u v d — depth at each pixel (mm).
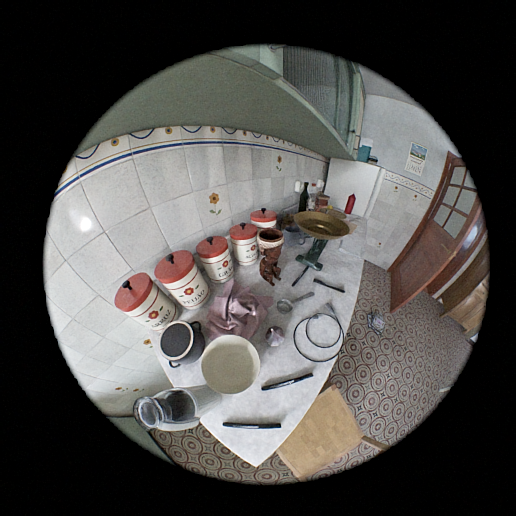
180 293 311
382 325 985
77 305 138
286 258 584
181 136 224
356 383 699
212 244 404
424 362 604
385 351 848
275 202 749
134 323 334
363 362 823
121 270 257
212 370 232
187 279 305
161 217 309
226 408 186
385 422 344
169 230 350
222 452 321
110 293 238
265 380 243
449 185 455
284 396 213
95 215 149
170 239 366
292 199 895
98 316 206
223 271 438
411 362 672
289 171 699
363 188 987
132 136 129
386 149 860
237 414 178
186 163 285
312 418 343
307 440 260
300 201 863
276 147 514
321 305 402
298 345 310
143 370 402
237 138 352
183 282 298
